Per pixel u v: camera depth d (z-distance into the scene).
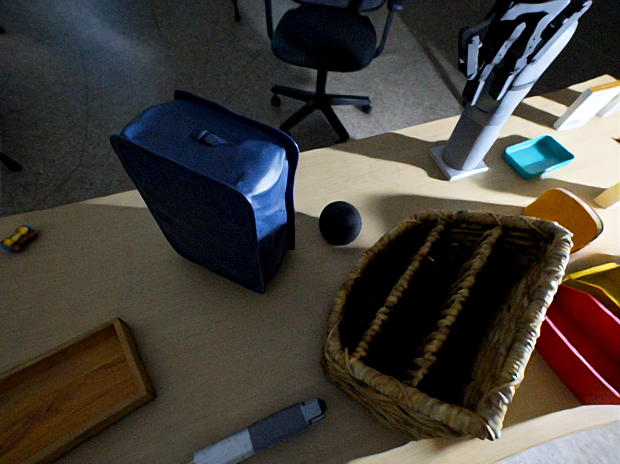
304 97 2.035
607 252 0.807
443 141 0.971
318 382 0.632
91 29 2.444
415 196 0.866
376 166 0.912
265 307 0.699
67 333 0.656
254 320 0.684
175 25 2.549
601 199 0.869
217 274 0.731
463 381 0.522
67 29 2.416
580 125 1.017
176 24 2.556
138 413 0.594
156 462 0.561
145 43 2.418
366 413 0.610
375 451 0.582
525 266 0.595
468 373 0.520
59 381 0.605
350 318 0.673
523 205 0.867
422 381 0.626
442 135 0.983
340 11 1.767
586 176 0.925
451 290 0.572
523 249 0.595
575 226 0.747
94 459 0.562
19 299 0.686
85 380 0.606
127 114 2.058
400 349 0.653
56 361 0.611
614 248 0.813
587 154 0.966
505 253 0.616
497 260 0.641
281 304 0.704
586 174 0.928
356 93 2.266
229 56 2.400
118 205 0.808
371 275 0.732
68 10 2.514
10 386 0.597
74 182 1.784
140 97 2.139
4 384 0.585
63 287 0.701
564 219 0.760
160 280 0.718
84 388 0.600
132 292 0.702
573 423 0.624
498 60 0.446
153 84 2.208
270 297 0.710
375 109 2.194
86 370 0.614
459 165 0.882
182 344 0.654
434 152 0.926
